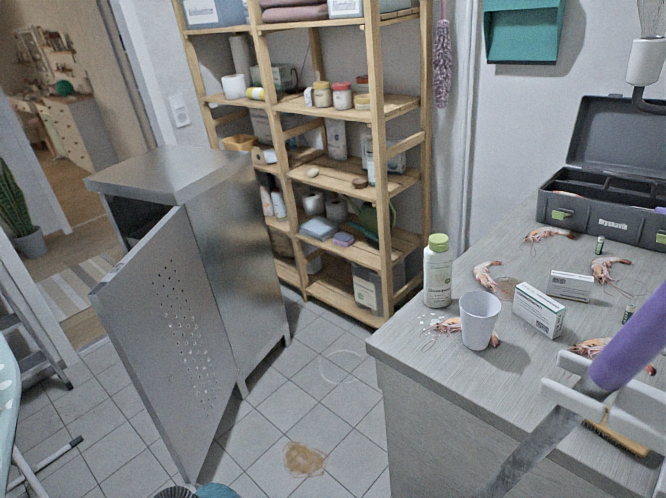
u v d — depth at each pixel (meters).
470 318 0.790
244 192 1.669
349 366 2.005
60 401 2.021
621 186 1.213
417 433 0.947
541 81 1.414
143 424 1.853
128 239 1.758
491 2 1.335
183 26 2.092
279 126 1.944
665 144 1.169
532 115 1.482
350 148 2.171
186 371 1.404
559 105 1.408
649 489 0.592
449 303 0.966
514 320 0.905
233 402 1.900
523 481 0.767
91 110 4.554
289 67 2.129
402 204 2.094
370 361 2.017
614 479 0.609
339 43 1.922
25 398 2.063
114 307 1.066
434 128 1.777
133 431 1.827
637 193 1.187
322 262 2.620
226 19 1.901
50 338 2.110
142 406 1.939
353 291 2.334
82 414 1.938
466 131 1.634
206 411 1.534
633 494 0.595
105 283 1.055
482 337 0.815
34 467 1.645
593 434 0.670
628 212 1.054
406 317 0.952
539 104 1.450
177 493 1.258
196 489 1.455
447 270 0.913
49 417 1.945
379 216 1.704
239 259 1.711
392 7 1.454
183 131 2.313
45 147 6.395
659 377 0.745
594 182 1.258
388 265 1.831
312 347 2.140
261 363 2.085
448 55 1.538
